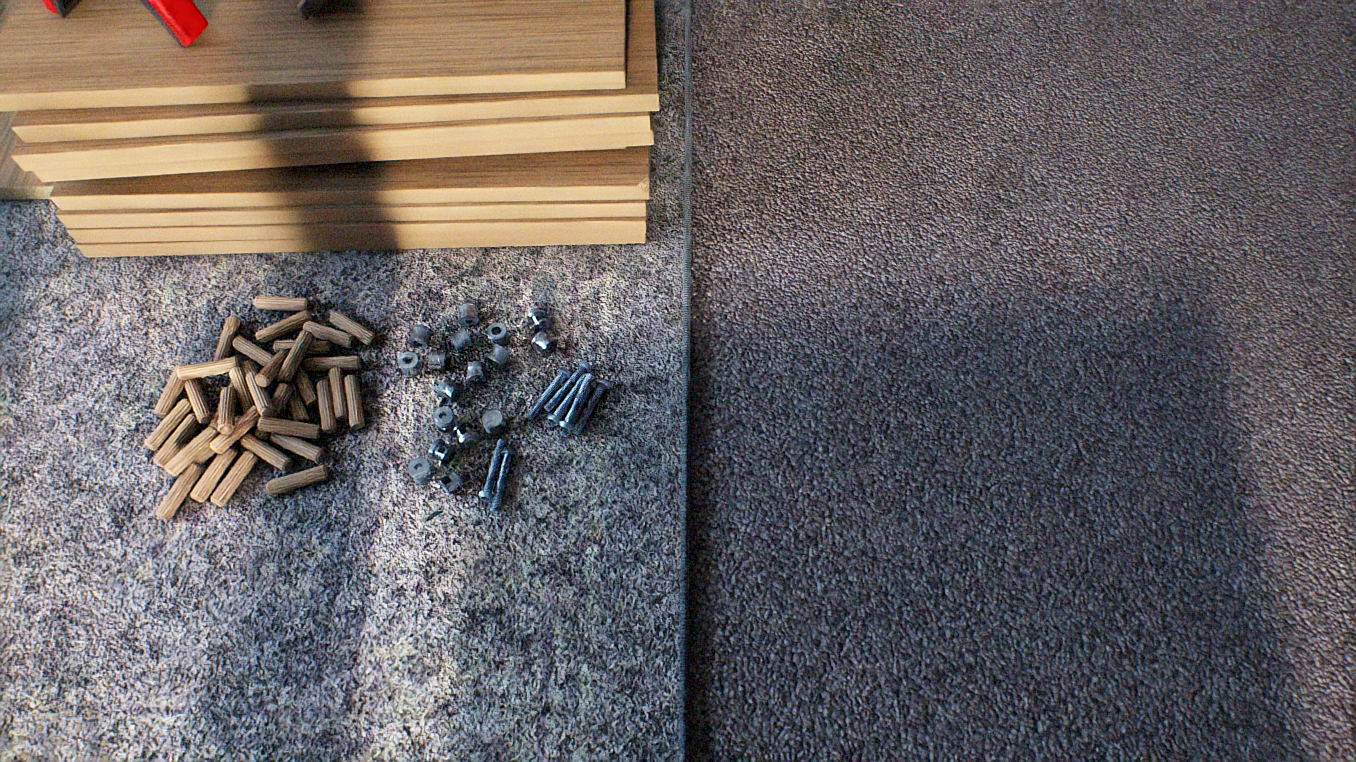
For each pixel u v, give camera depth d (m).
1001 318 0.670
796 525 0.593
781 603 0.568
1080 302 0.677
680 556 0.575
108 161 0.613
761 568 0.579
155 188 0.646
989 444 0.621
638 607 0.560
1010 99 0.780
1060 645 0.554
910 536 0.589
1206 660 0.549
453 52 0.603
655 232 0.701
